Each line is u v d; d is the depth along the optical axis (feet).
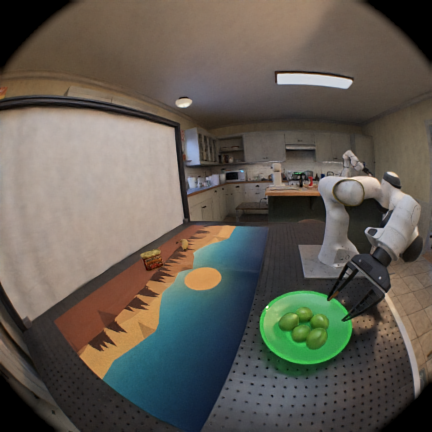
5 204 0.771
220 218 12.144
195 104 8.599
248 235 3.583
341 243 1.921
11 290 0.732
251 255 2.723
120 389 0.633
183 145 10.467
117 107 2.286
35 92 1.456
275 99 8.062
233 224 4.478
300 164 12.735
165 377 0.839
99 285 2.035
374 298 1.199
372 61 1.865
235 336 1.255
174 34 2.480
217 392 0.728
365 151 8.779
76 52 1.511
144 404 0.558
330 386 0.554
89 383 0.573
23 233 1.088
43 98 0.862
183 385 0.784
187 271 2.382
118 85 4.506
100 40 1.606
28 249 1.152
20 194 1.013
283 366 0.878
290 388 0.668
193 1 1.175
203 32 2.574
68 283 1.737
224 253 2.890
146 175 3.497
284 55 3.622
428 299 1.686
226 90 7.024
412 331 1.352
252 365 0.946
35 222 1.275
